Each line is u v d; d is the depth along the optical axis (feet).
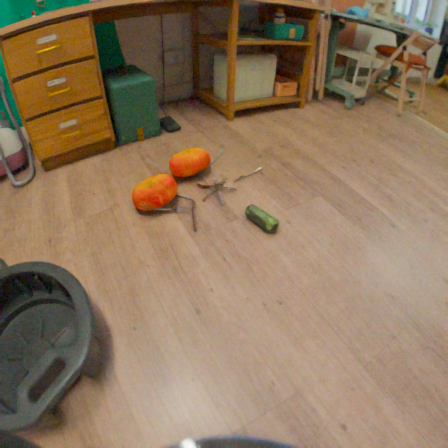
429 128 6.138
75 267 2.684
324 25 4.951
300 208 3.446
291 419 1.750
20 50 2.476
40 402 1.287
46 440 1.456
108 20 3.980
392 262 2.844
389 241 3.077
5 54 2.379
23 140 3.903
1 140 3.461
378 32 7.630
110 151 4.392
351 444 1.567
